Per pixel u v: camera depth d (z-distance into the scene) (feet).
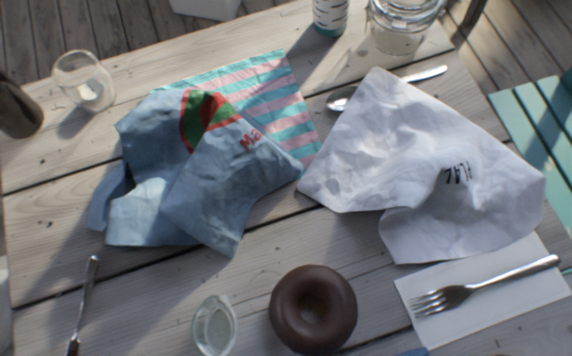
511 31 5.208
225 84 2.185
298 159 1.998
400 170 1.734
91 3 5.858
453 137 1.981
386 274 1.778
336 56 2.207
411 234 1.829
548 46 5.089
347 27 2.272
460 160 1.774
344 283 1.671
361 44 2.224
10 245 1.940
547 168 2.932
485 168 1.886
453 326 1.675
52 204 2.002
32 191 2.035
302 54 2.227
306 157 1.999
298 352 1.605
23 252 1.923
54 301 1.832
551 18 5.238
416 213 1.834
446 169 1.704
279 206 1.921
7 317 2.695
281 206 1.920
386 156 1.967
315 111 2.092
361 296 1.752
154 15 5.701
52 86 2.261
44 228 1.959
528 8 5.318
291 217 1.903
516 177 1.783
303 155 2.004
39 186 2.043
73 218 1.968
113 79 2.250
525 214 1.773
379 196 1.712
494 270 1.743
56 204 2.001
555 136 3.019
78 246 1.915
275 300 1.659
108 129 2.136
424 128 2.006
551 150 2.983
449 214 1.795
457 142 1.936
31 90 2.260
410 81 2.093
